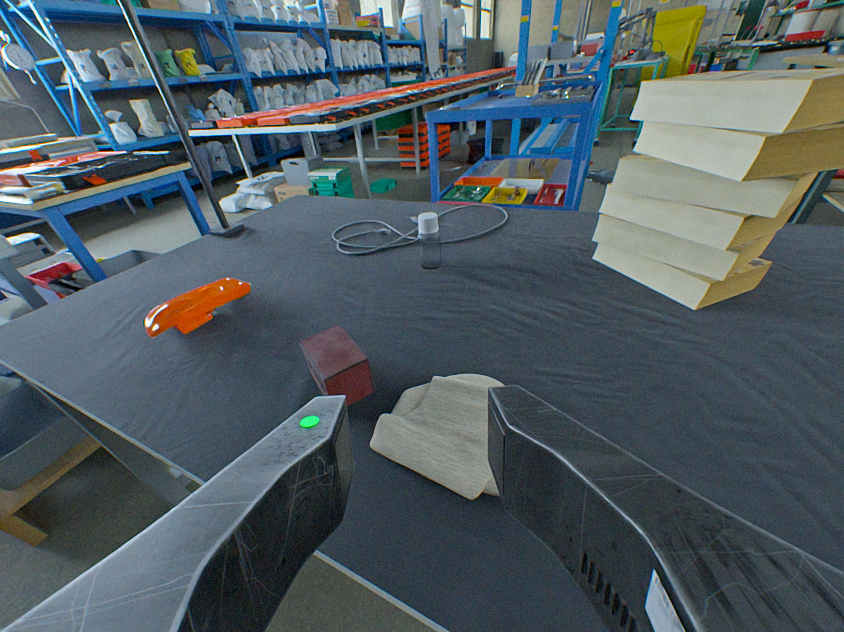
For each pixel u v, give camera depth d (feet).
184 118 14.284
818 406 1.024
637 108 1.434
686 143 1.299
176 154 15.151
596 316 1.464
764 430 0.978
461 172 12.841
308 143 17.998
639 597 0.171
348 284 1.895
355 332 1.531
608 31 5.860
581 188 7.396
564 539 0.229
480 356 1.330
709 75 1.329
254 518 0.197
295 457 0.236
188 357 1.497
